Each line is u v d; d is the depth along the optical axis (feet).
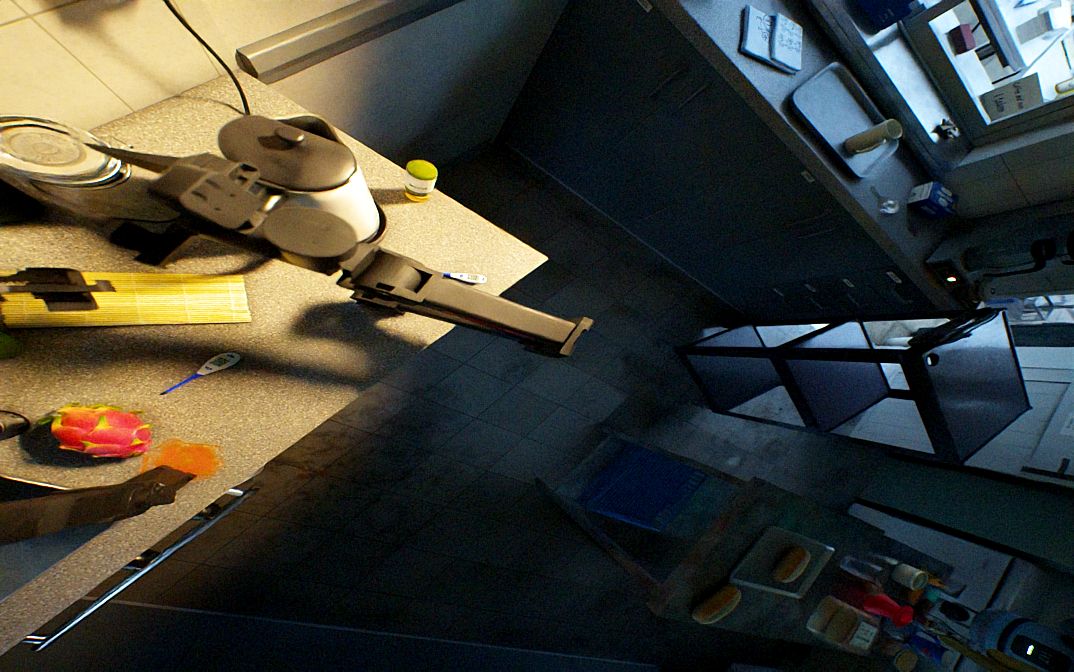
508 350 5.389
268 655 3.831
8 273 1.416
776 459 7.877
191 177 0.747
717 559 3.135
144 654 3.356
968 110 3.617
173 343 1.646
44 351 1.493
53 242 1.483
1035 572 6.524
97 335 1.550
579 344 5.840
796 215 4.099
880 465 9.482
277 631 4.316
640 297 6.236
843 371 4.912
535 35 3.125
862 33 3.047
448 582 5.267
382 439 4.801
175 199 0.742
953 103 3.612
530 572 5.766
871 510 8.517
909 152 3.797
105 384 1.569
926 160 3.766
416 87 2.716
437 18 2.205
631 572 3.394
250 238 0.999
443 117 3.428
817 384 4.712
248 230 0.981
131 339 1.591
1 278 0.909
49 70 1.240
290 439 1.844
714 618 2.988
